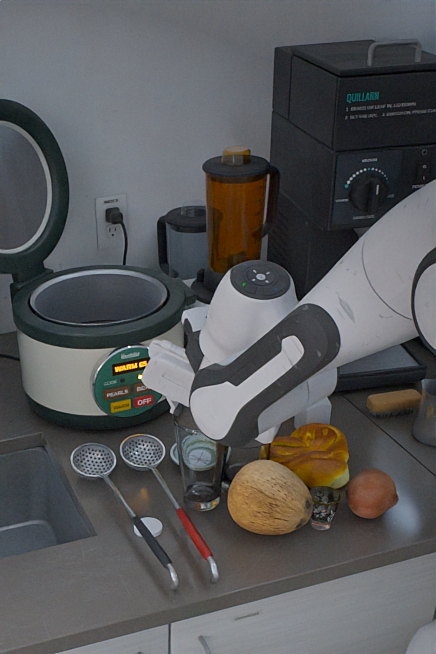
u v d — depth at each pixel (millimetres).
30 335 1533
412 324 783
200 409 999
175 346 1181
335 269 824
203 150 1876
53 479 1602
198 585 1248
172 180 1894
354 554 1273
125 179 1866
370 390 1645
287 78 1595
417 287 654
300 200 1618
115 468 1505
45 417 1622
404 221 728
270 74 1823
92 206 1879
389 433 1521
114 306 1721
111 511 1407
